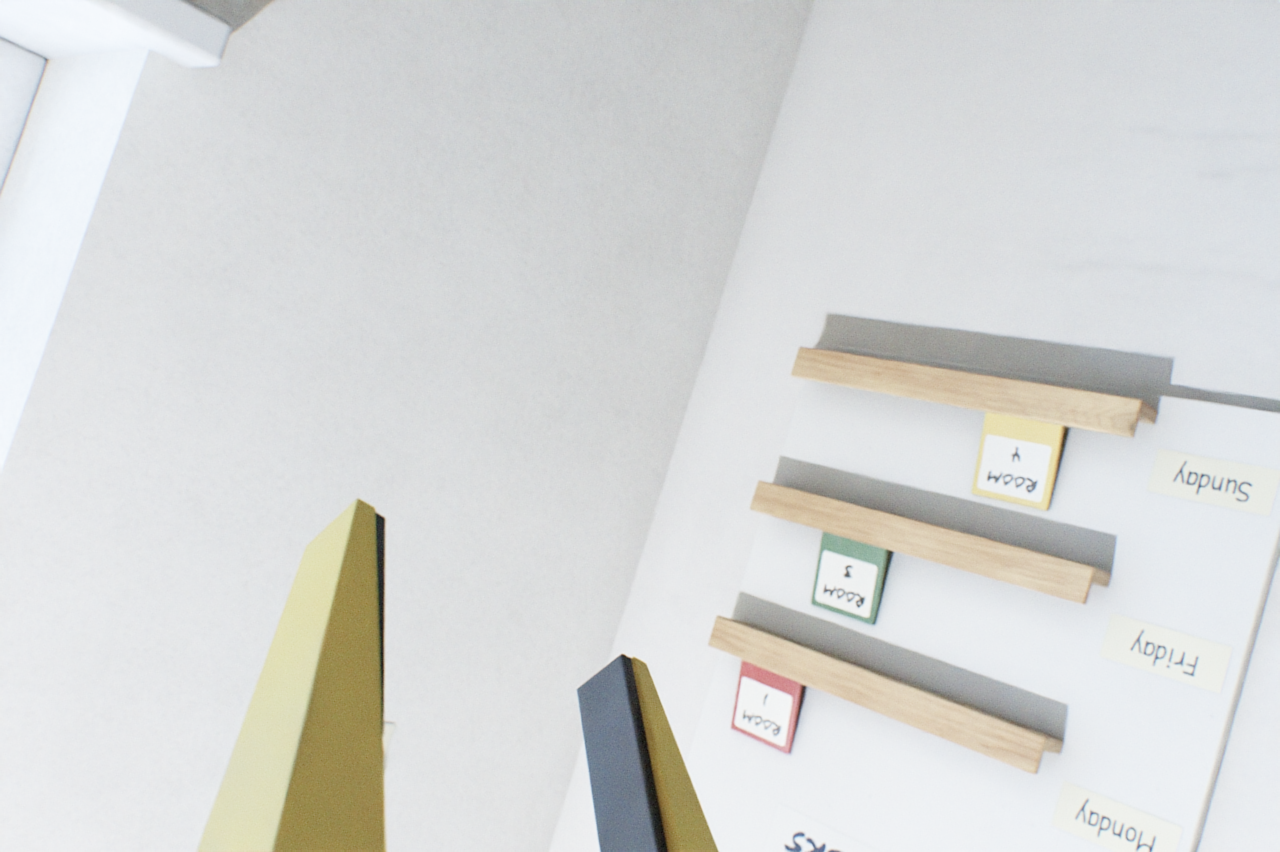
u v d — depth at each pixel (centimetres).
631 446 112.7
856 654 96.9
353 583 13.4
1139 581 84.0
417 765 102.1
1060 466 89.8
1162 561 83.3
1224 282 86.7
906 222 105.8
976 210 101.5
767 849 97.6
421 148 92.8
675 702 108.9
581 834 112.0
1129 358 89.8
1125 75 95.8
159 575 84.4
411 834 102.8
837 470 102.5
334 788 11.1
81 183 79.9
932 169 105.5
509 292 100.5
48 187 83.6
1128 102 95.1
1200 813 77.9
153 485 83.1
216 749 89.4
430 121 92.9
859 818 93.1
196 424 84.4
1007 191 100.1
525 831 111.6
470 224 96.9
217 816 11.5
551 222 102.3
